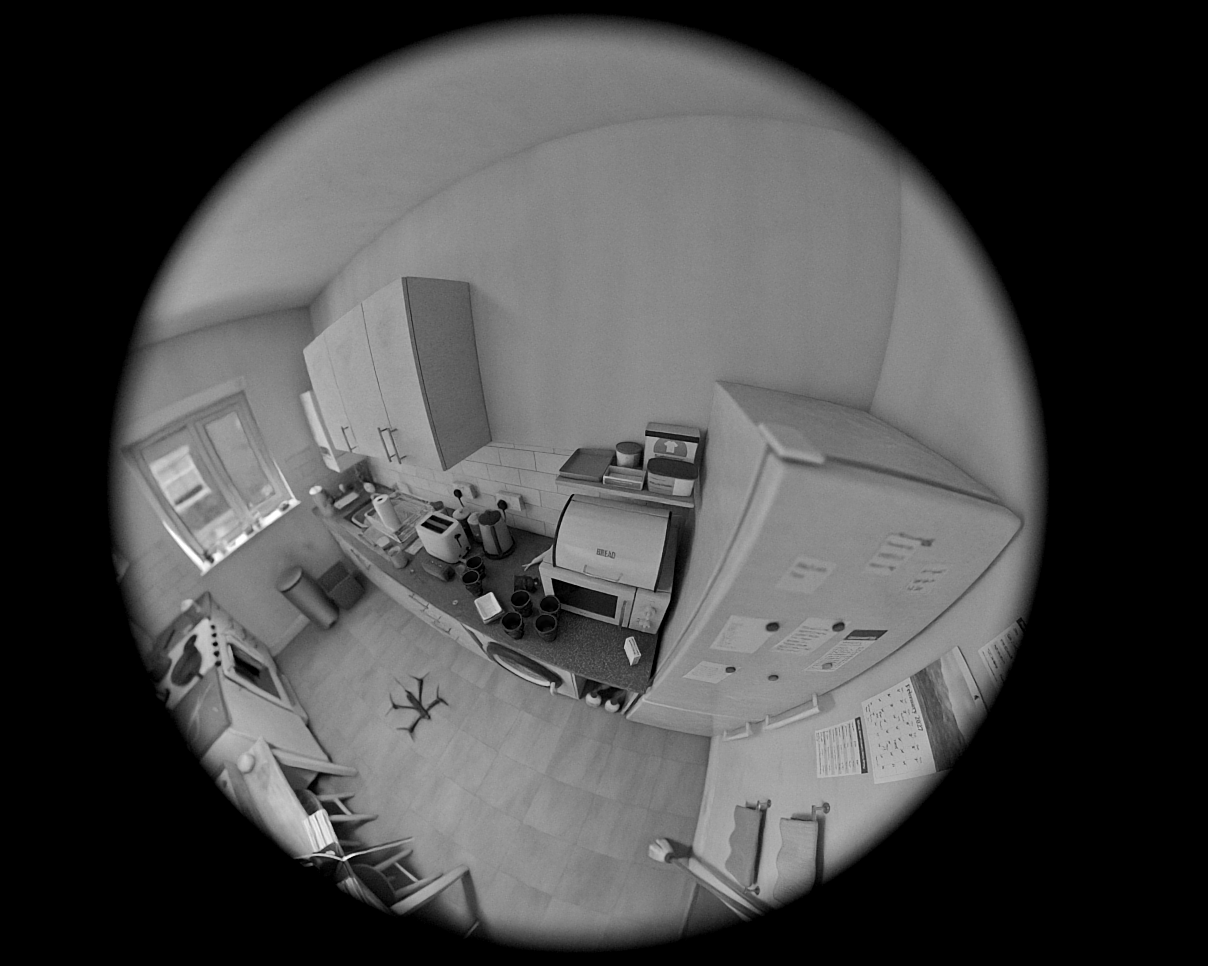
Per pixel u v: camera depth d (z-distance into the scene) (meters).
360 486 1.923
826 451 0.245
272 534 1.247
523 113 0.282
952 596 0.156
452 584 1.076
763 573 0.300
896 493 0.171
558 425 0.990
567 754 0.987
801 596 0.293
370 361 0.760
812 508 0.230
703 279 0.552
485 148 0.402
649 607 0.746
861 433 0.317
